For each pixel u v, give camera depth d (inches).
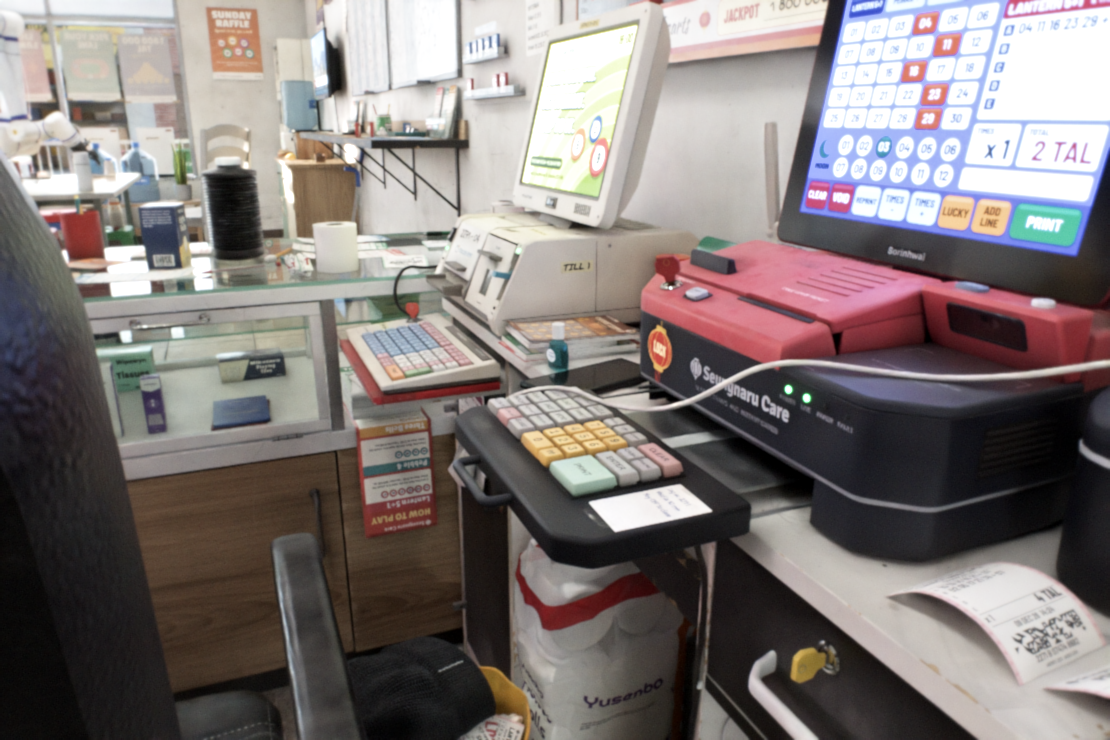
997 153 24.21
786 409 23.11
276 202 288.02
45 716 4.16
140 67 263.77
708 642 27.04
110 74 260.96
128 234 176.79
